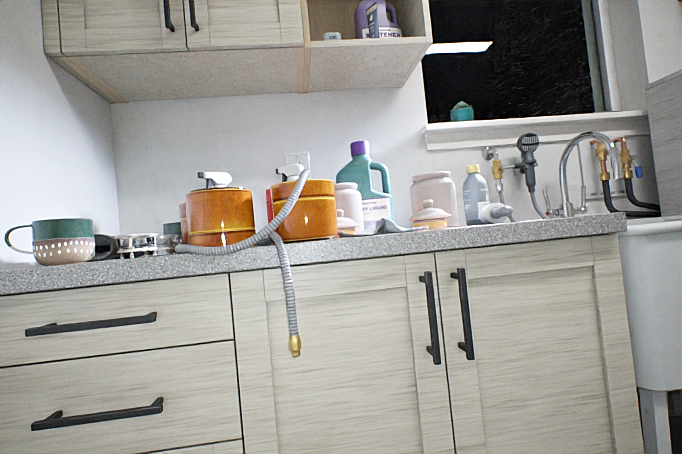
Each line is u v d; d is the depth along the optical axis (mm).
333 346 654
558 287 701
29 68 834
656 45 1414
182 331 622
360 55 1042
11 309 597
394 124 1297
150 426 610
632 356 756
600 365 702
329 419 647
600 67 1558
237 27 937
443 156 1309
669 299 723
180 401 616
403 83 1265
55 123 910
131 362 612
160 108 1220
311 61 1049
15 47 796
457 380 665
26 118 810
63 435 596
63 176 922
